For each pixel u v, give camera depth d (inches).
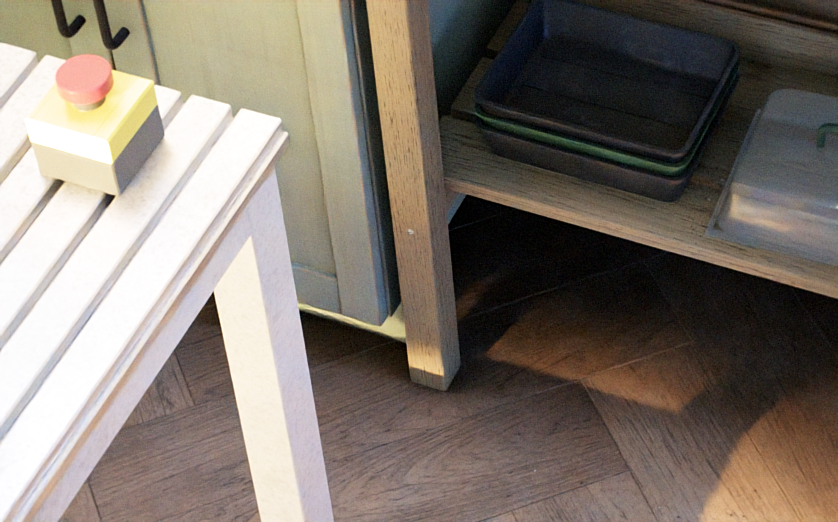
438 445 97.69
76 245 61.75
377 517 95.27
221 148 63.42
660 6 95.95
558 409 98.60
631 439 97.18
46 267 60.71
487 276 104.32
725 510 94.27
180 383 101.16
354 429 98.63
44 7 92.45
